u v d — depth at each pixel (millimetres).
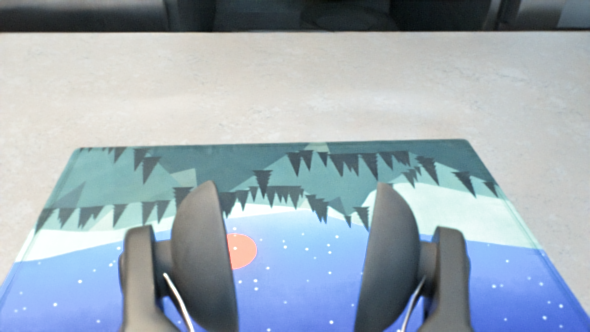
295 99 595
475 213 425
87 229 394
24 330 316
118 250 376
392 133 536
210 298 105
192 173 461
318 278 359
